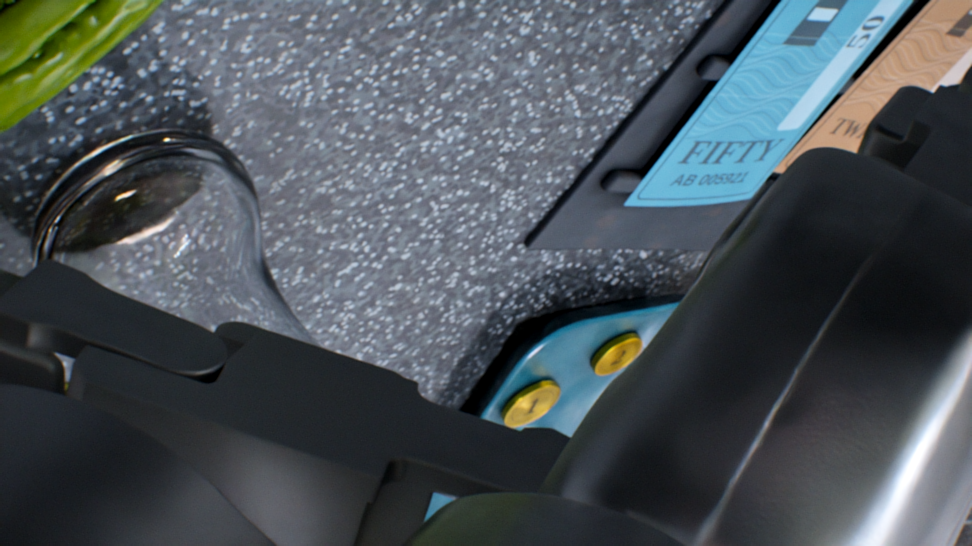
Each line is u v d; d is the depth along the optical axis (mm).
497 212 625
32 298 227
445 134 574
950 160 263
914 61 673
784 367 213
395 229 601
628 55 592
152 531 175
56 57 405
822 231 231
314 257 589
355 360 239
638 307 703
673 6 584
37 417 181
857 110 681
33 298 227
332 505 217
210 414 217
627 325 734
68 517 170
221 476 218
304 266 590
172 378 221
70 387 219
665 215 680
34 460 175
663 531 198
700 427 208
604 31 575
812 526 202
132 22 406
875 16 634
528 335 691
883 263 227
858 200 238
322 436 219
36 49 402
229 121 515
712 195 673
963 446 218
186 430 216
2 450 176
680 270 729
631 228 675
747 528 200
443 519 193
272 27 494
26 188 493
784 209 235
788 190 239
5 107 410
